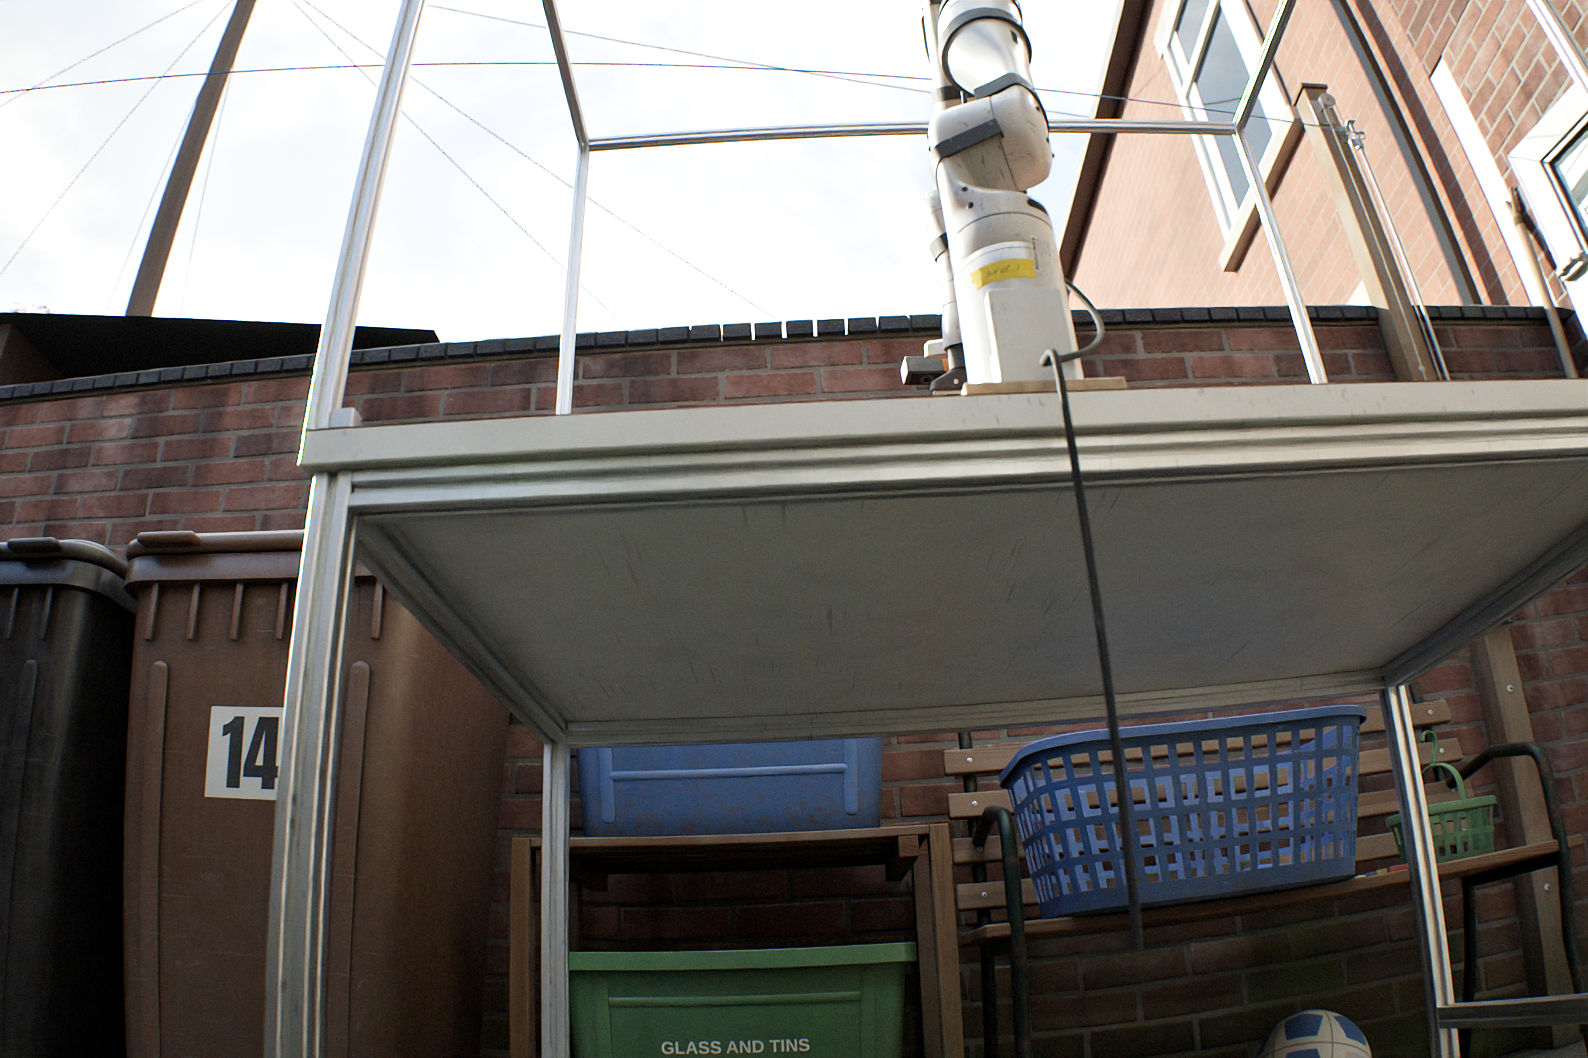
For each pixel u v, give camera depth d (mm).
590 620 1114
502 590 1030
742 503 800
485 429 792
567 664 1250
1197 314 2622
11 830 1462
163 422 2618
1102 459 780
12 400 2670
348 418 801
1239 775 1961
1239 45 4707
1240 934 2020
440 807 1671
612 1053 1607
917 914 1995
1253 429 787
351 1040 1362
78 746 1581
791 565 997
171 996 1375
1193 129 1967
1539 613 2272
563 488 781
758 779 1803
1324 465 782
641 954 1648
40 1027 1379
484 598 1048
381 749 1525
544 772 1462
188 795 1492
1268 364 2582
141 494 2530
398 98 963
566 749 1480
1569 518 996
